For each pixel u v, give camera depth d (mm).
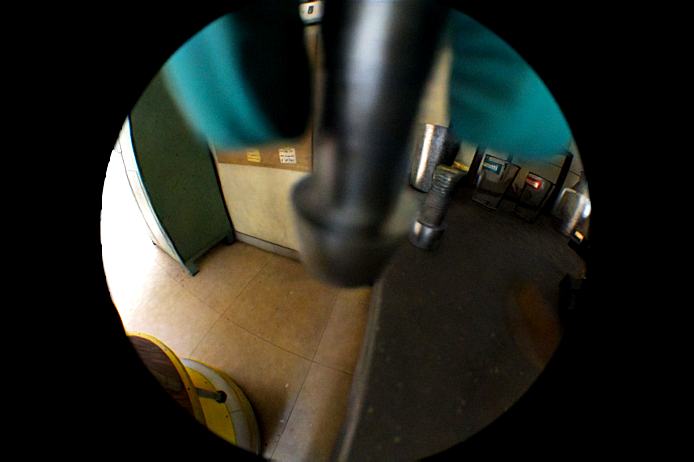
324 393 534
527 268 110
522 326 65
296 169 777
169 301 710
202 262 1033
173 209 709
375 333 68
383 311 78
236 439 220
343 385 570
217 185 989
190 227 847
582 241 132
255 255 1182
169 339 534
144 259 895
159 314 617
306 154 721
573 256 132
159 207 620
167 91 439
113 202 1466
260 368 578
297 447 322
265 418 401
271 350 660
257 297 893
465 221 178
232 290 898
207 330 657
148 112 395
